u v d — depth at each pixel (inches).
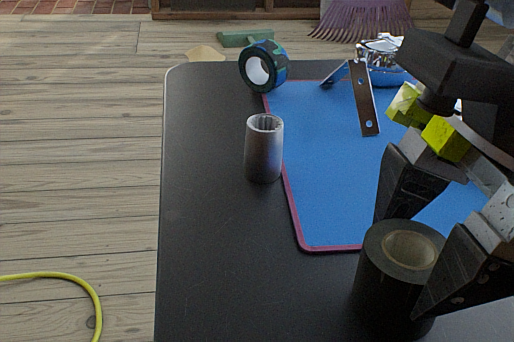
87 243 53.34
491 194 9.71
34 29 98.89
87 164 64.49
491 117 8.63
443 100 8.27
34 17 103.97
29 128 70.50
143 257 52.12
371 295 10.78
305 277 12.47
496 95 7.94
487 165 9.47
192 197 14.73
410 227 11.31
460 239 8.91
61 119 72.80
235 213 14.25
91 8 109.87
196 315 11.41
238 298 11.85
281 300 11.86
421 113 11.80
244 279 12.32
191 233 13.52
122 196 59.77
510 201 8.59
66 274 49.18
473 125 9.30
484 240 8.63
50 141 68.23
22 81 81.44
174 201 14.54
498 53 10.18
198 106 19.05
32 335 44.16
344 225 13.93
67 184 61.07
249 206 14.53
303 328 11.27
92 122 72.57
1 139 68.01
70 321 45.51
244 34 95.79
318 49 98.03
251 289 12.08
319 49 98.05
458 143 9.91
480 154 9.71
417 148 10.96
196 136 17.37
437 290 9.45
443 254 9.35
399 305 10.44
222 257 12.87
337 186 15.33
